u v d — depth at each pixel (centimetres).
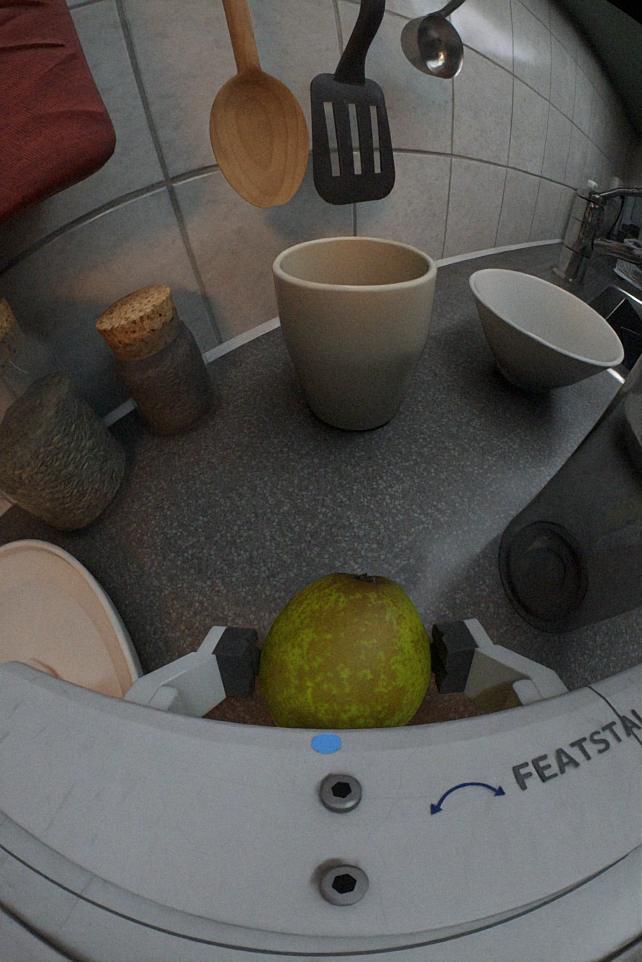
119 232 13.1
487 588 13.2
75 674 12.4
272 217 17.9
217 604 14.4
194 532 16.4
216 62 6.6
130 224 13.2
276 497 16.9
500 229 31.1
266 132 9.3
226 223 16.6
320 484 17.0
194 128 10.1
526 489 15.3
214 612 14.2
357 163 16.8
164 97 7.5
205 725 5.0
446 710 10.8
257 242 19.0
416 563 14.3
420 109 13.5
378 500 16.2
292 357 15.5
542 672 5.7
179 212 14.3
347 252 14.4
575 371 13.4
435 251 28.9
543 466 15.9
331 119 12.8
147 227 13.9
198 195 14.0
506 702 5.8
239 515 16.6
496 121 15.6
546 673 5.6
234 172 10.5
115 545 16.6
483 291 17.9
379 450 17.7
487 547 14.1
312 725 7.2
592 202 17.5
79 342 16.5
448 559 14.2
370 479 16.8
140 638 13.8
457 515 15.2
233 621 13.9
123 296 16.4
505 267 30.8
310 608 8.9
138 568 15.7
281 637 8.8
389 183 15.8
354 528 15.6
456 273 29.3
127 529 17.0
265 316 24.4
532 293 18.0
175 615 14.3
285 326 13.7
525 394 18.9
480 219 27.9
